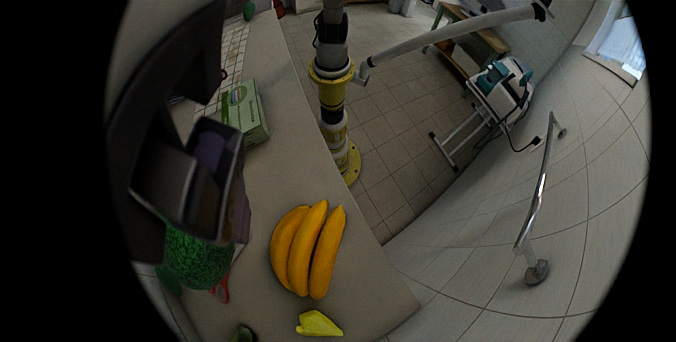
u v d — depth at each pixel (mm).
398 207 1217
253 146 342
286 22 2189
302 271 187
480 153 1570
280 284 216
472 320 132
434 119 1751
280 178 326
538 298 75
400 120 1641
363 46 2156
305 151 371
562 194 183
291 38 1983
